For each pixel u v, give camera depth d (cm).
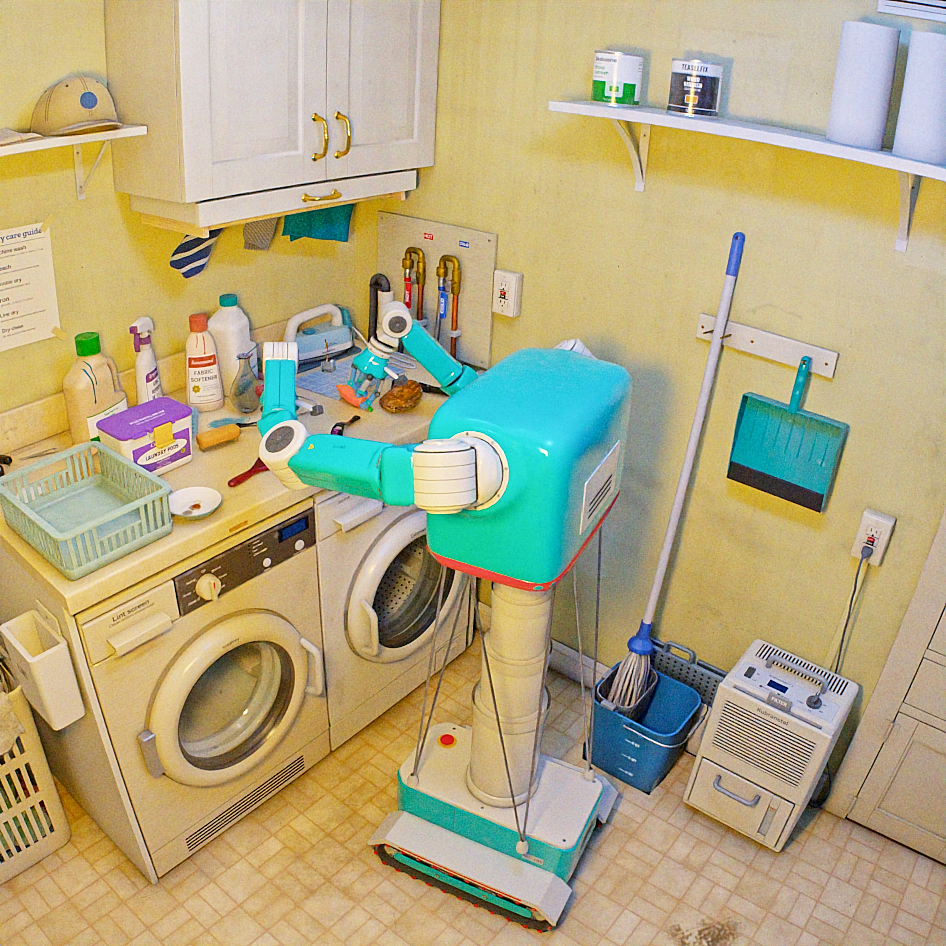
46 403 183.7
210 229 176.1
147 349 191.3
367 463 126.3
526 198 205.8
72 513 158.1
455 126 210.8
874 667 189.8
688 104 153.0
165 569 156.0
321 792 212.9
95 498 163.6
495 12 189.8
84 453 167.9
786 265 170.2
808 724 176.7
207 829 191.1
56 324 180.4
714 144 169.8
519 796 183.1
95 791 179.5
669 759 214.9
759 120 161.4
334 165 191.5
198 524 158.0
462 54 200.6
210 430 186.2
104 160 174.9
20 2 143.6
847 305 164.7
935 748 183.5
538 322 218.1
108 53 163.2
